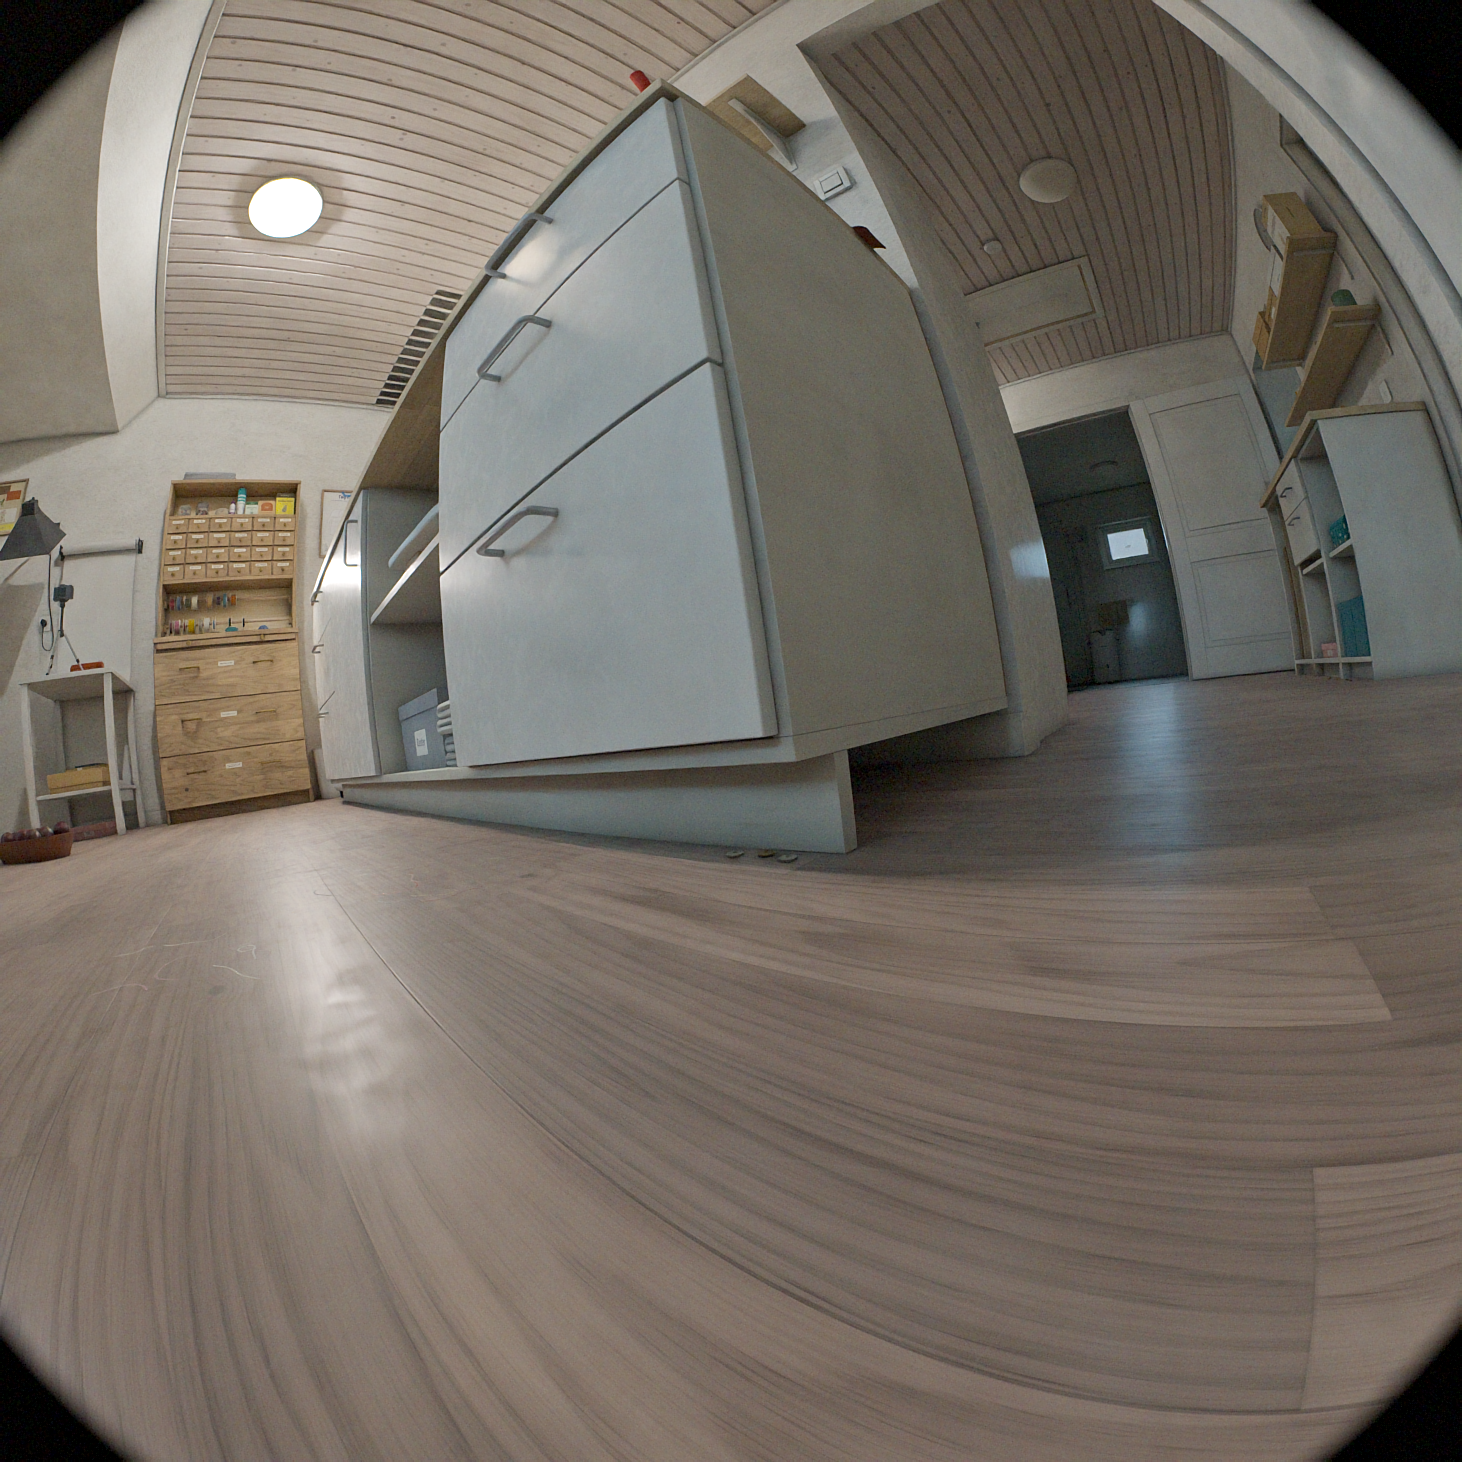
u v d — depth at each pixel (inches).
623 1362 2.30
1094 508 231.92
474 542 26.75
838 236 23.31
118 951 9.73
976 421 33.92
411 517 50.98
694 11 28.84
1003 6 21.82
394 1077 6.30
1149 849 11.31
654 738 18.00
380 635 48.65
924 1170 4.12
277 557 89.52
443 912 14.86
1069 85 33.24
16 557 38.95
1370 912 4.84
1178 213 53.43
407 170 46.65
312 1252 2.81
